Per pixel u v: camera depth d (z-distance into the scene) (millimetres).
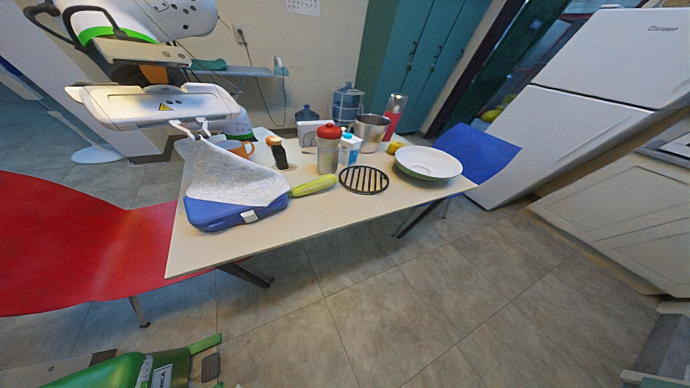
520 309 979
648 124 981
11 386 450
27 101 2160
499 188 1391
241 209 408
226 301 857
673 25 687
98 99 258
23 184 492
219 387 643
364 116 757
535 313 972
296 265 1025
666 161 895
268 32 1439
